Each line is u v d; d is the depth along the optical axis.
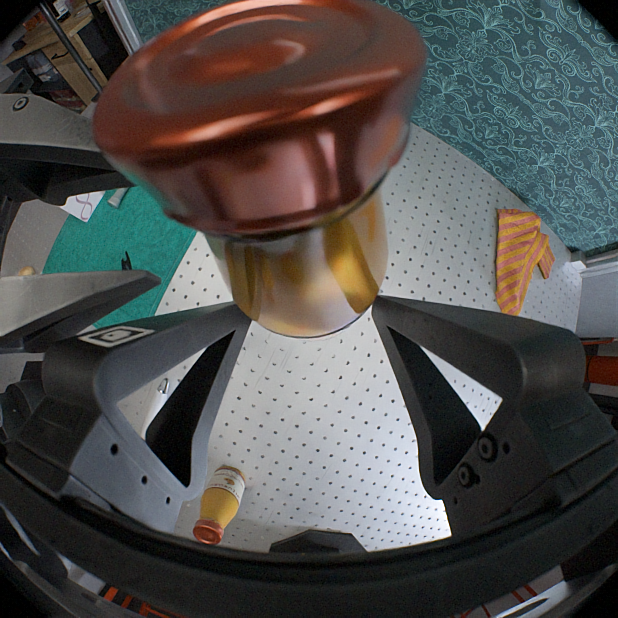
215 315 0.075
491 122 0.329
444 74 0.292
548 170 0.329
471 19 0.166
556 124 0.234
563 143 0.254
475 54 0.222
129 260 0.371
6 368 0.329
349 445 0.380
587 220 0.342
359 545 0.354
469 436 0.057
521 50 0.164
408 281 0.410
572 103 0.177
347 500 0.377
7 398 0.239
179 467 0.057
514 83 0.226
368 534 0.366
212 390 0.073
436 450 0.056
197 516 0.348
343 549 0.351
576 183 0.298
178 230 0.386
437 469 0.054
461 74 0.273
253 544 0.349
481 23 0.163
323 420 0.381
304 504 0.365
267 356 0.384
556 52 0.125
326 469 0.374
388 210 0.418
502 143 0.355
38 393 0.298
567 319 0.438
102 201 0.380
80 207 0.340
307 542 0.349
